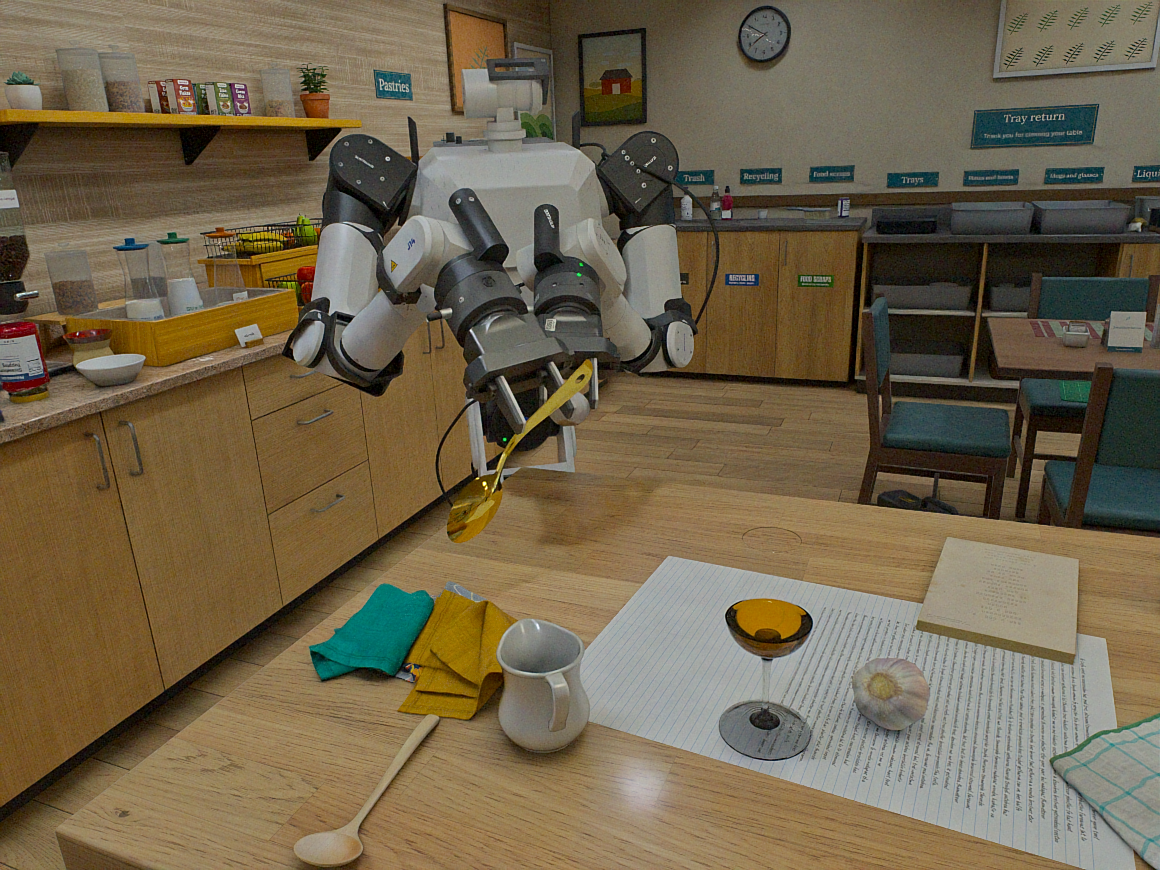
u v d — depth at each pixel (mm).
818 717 667
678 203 5443
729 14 4992
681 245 5038
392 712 696
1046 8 4391
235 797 609
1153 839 529
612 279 1151
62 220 2514
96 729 2009
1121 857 526
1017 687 693
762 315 4982
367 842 564
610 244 1161
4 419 1766
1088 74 4417
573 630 804
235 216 3131
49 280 2494
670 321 1298
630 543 977
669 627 802
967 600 804
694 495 1105
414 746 641
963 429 2796
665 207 1310
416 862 546
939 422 2876
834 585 865
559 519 1050
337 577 2958
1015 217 4255
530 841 559
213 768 640
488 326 905
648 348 1287
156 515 2114
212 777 630
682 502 1085
